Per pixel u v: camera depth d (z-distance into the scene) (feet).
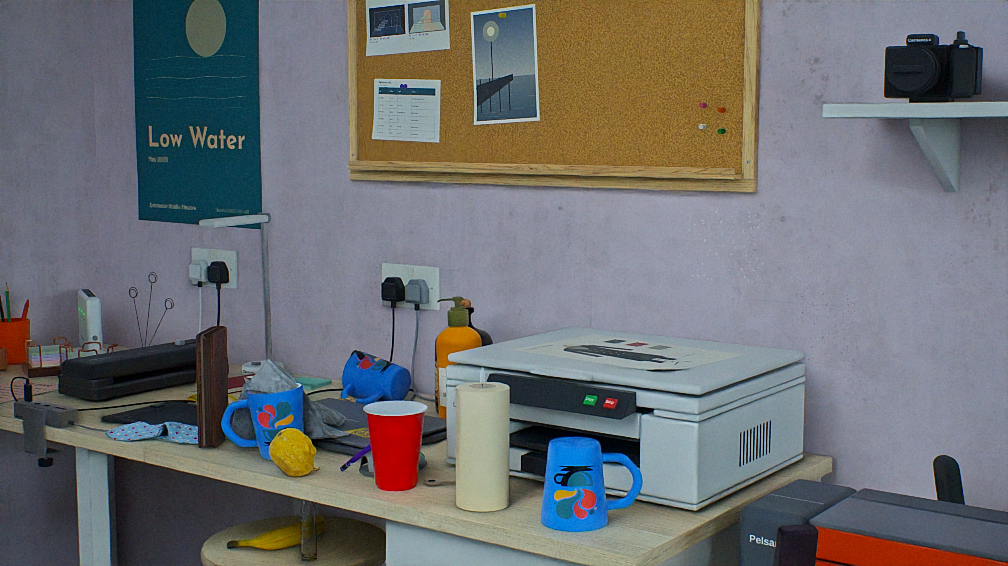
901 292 6.692
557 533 5.619
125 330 10.453
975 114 5.688
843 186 6.822
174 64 9.793
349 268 8.950
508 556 5.775
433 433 7.226
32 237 10.048
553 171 7.708
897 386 6.751
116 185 10.350
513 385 6.336
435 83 8.304
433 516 5.925
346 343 9.032
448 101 8.259
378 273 8.797
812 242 6.952
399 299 8.579
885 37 6.619
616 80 7.523
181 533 10.276
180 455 6.949
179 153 9.852
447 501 6.098
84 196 10.400
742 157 7.082
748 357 6.567
